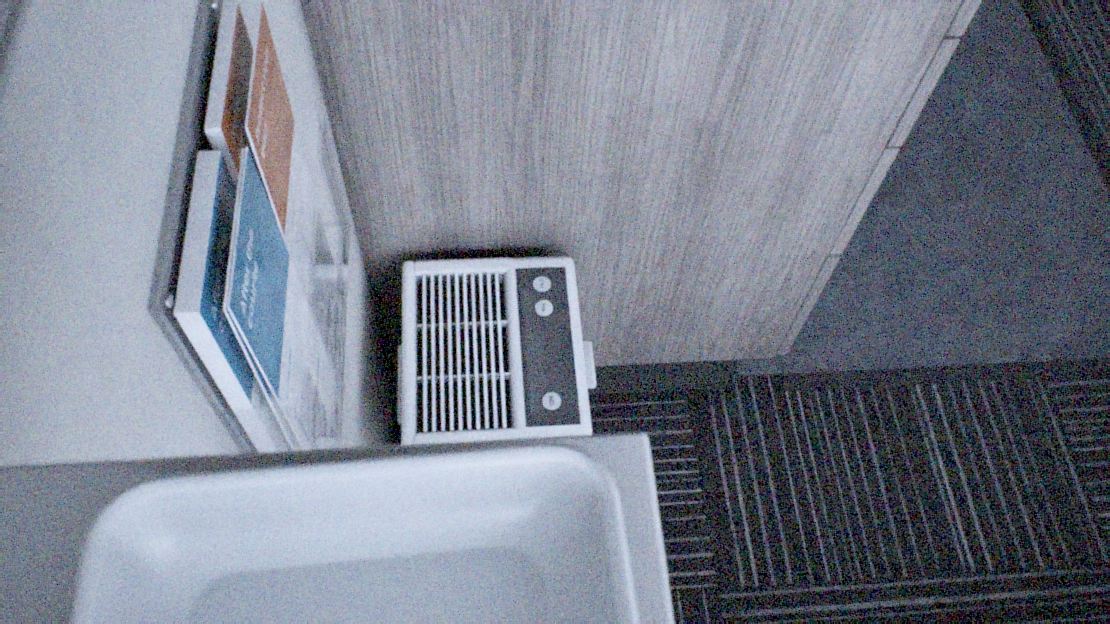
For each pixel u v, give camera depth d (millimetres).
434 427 956
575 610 144
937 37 859
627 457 164
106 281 346
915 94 926
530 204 1030
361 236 1057
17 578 148
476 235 1073
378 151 935
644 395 1477
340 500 146
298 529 147
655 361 1387
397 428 1385
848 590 1335
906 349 1540
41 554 150
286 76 696
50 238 302
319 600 145
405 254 1095
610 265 1150
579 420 966
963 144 1776
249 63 523
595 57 847
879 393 1499
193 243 423
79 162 327
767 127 949
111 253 351
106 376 342
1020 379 1525
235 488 140
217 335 431
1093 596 1348
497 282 1049
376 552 149
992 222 1684
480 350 1036
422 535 150
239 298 424
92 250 334
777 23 829
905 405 1491
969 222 1681
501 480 147
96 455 330
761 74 883
